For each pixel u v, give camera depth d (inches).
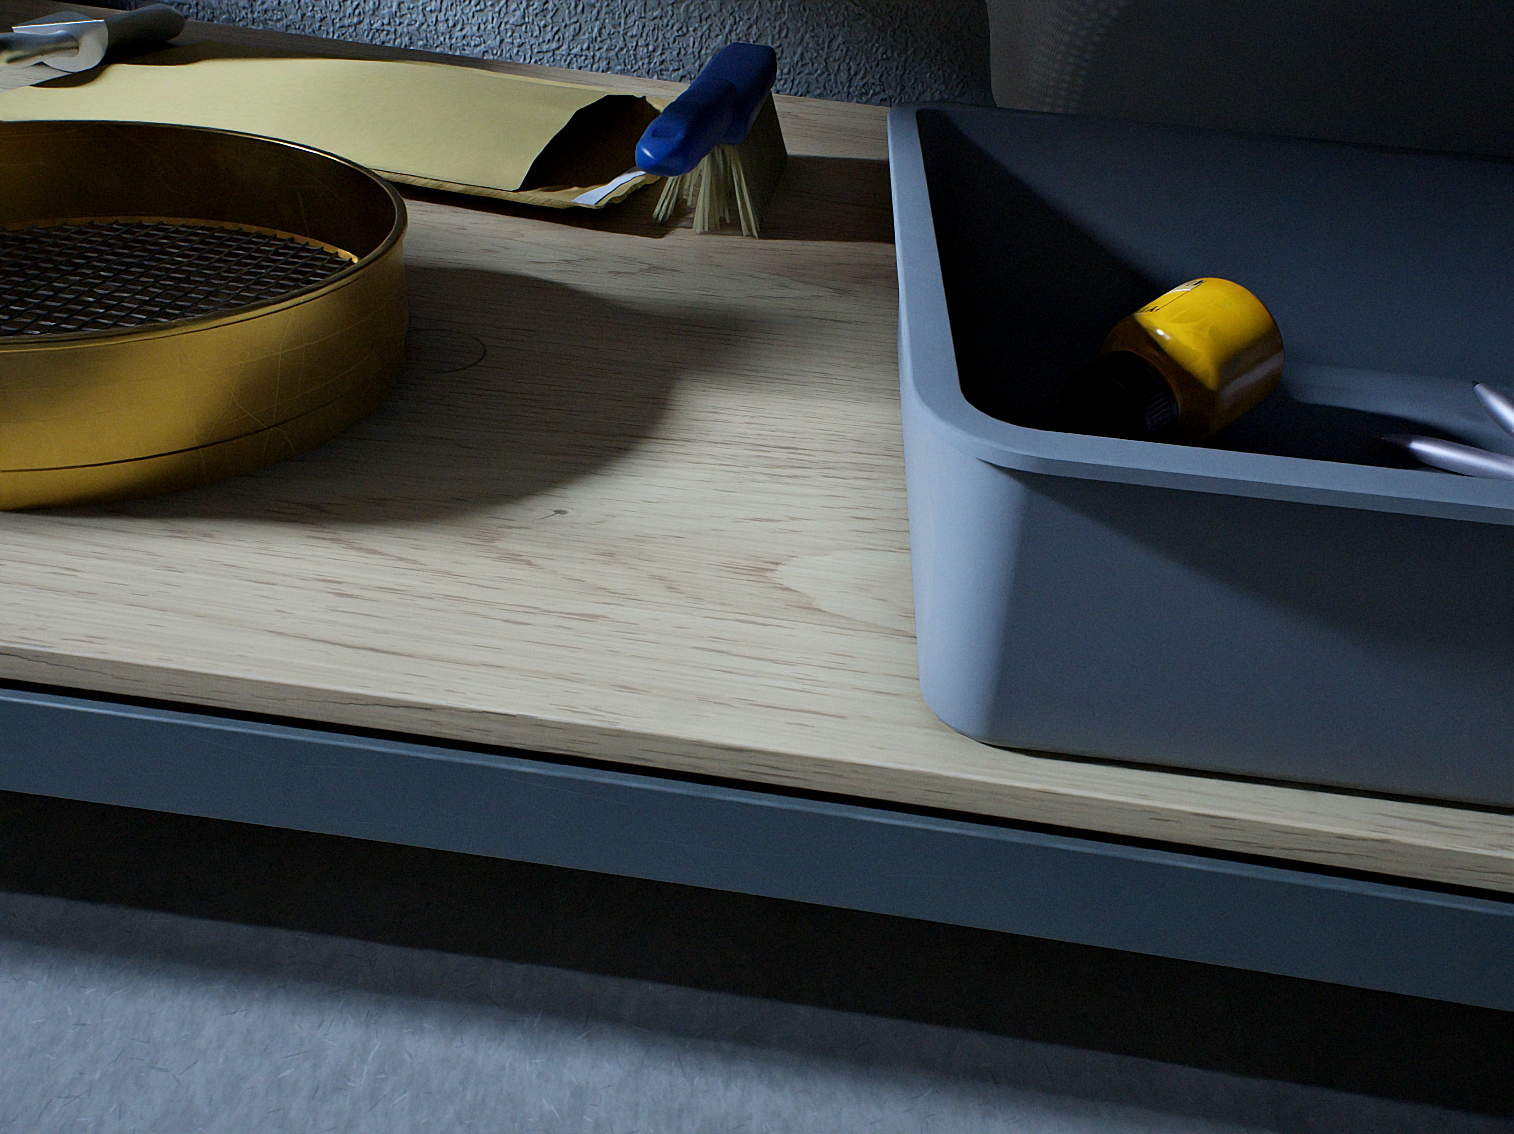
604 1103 15.93
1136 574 9.26
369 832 11.50
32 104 23.99
